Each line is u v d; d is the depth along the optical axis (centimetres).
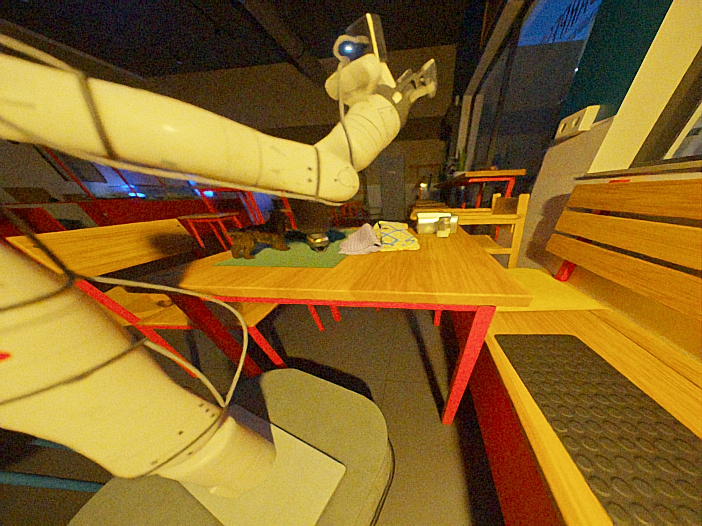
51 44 363.2
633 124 69.2
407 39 388.1
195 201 423.4
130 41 371.8
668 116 64.7
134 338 20.0
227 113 511.7
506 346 52.3
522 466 38.5
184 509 35.5
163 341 75.4
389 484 54.7
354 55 27.6
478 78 273.1
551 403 38.1
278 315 137.7
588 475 28.4
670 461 29.6
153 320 67.4
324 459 40.9
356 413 50.1
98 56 407.5
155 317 69.1
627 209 58.1
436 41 395.7
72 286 16.1
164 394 21.0
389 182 532.5
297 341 112.5
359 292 31.6
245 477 34.4
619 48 67.9
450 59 418.2
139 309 125.9
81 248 57.2
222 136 17.9
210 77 471.9
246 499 35.8
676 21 55.6
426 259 45.0
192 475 27.4
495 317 64.7
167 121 15.7
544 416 36.1
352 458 41.6
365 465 40.5
